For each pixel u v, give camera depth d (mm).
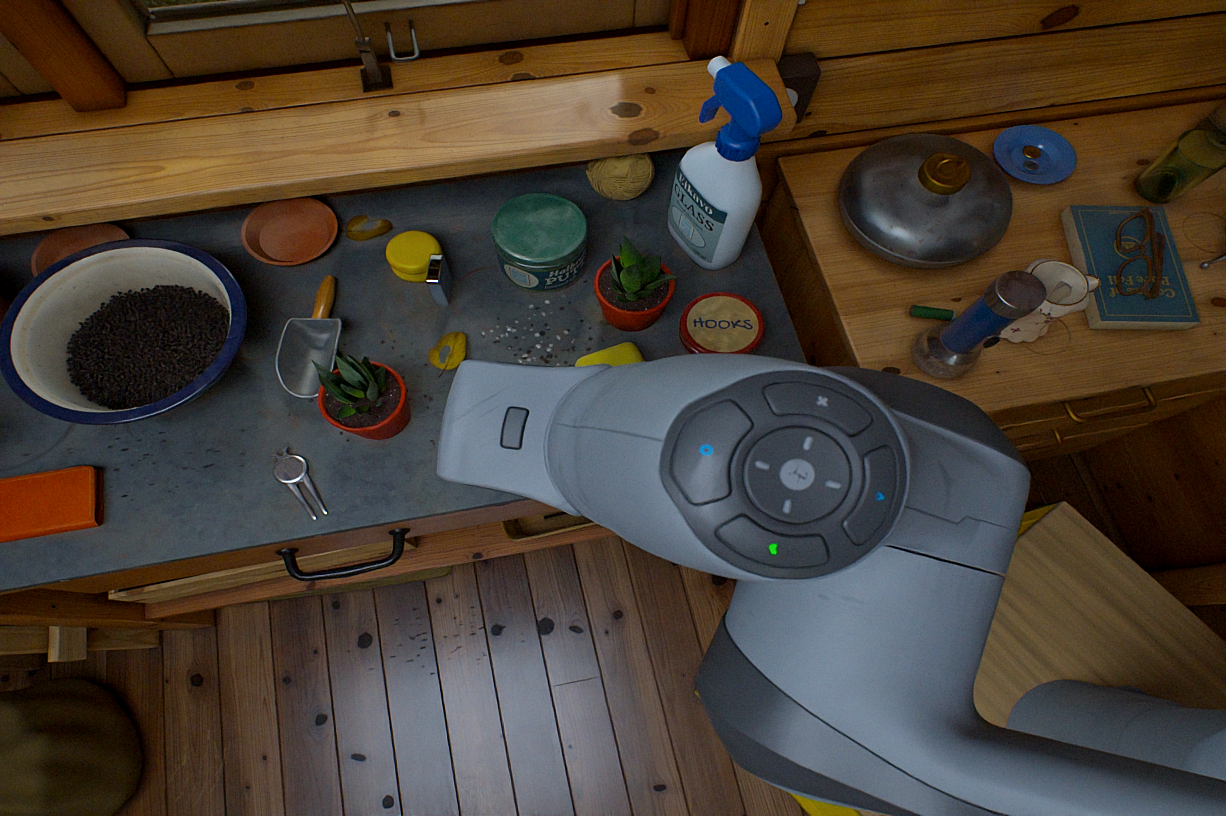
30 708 1117
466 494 712
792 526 218
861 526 221
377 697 1370
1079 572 813
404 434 731
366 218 819
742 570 220
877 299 901
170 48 703
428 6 714
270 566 1101
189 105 730
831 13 756
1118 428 1320
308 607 1423
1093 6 820
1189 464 1343
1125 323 884
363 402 674
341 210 823
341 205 825
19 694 1157
